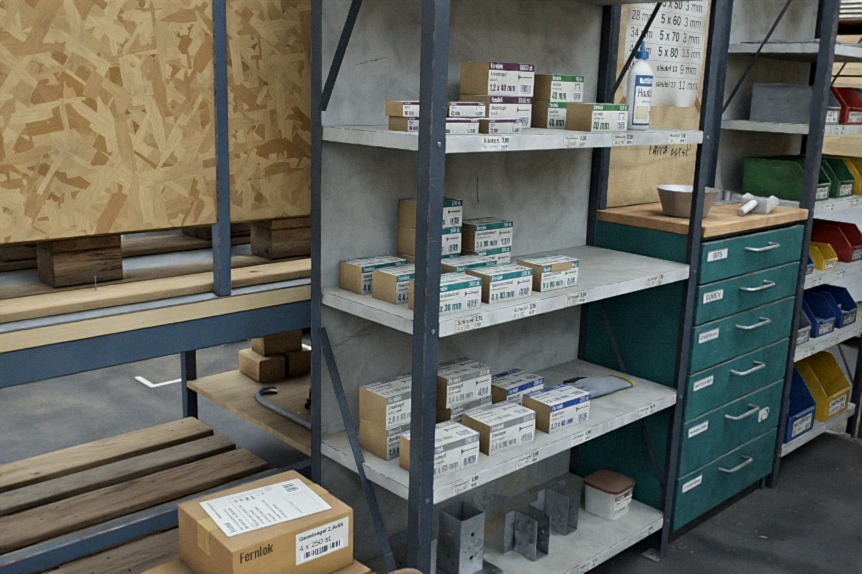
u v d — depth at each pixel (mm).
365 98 1813
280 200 1907
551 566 2081
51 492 2332
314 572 1620
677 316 2287
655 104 2527
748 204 2418
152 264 2142
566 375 2370
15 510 2253
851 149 4330
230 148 1797
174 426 2807
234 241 2417
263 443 3050
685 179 2721
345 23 1605
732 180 2962
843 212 4374
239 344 4182
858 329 3094
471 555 2015
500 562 2092
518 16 2083
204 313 1825
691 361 2278
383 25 1809
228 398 2745
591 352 2515
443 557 2035
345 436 1912
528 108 1907
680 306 2277
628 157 2484
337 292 1792
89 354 1673
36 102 1516
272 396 2776
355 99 1796
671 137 2006
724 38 2708
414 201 1866
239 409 2657
